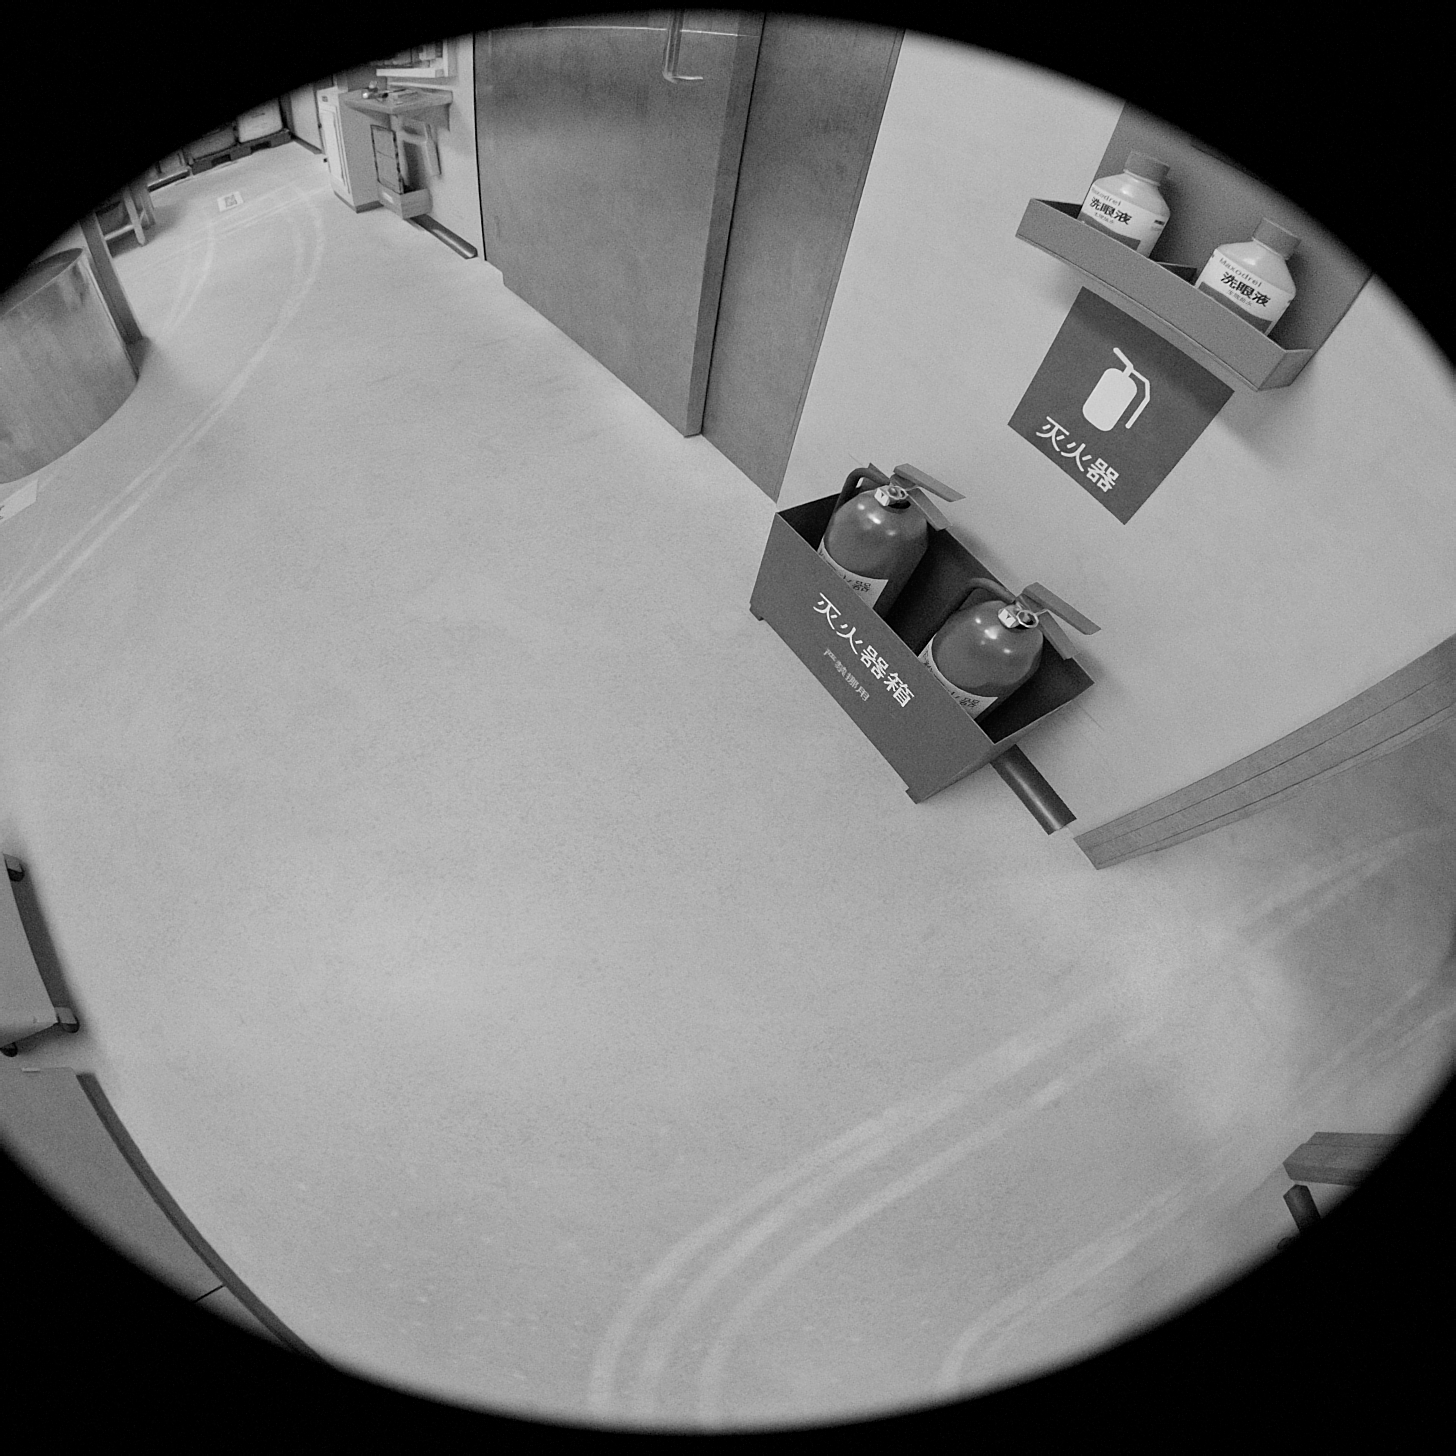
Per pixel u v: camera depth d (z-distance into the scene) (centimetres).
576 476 142.1
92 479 138.9
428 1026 95.8
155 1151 78.1
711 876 109.3
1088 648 92.0
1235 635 68.9
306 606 125.0
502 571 130.6
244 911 100.2
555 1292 76.3
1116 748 96.7
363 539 132.4
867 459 109.3
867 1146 91.5
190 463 141.1
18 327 97.4
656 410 150.1
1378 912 111.0
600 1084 94.1
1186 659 77.4
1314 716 63.1
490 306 172.3
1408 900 112.4
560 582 130.2
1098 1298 74.7
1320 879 114.1
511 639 124.5
